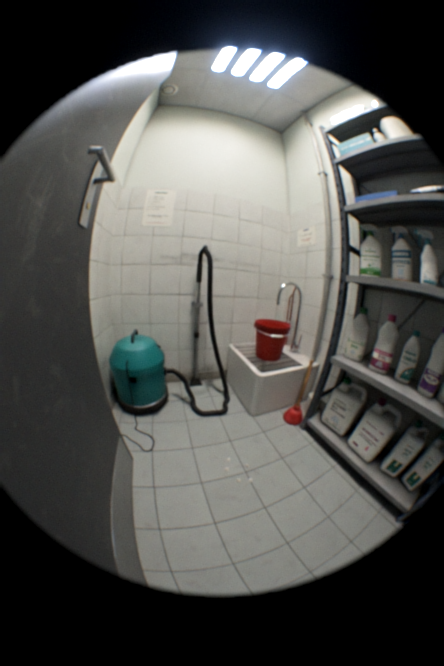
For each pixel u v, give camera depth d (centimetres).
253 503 36.7
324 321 94.8
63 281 22.2
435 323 26.4
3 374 6.5
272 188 107.5
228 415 91.4
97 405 34.3
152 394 82.6
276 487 43.2
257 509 33.6
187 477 48.6
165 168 80.7
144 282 99.3
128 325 102.3
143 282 99.1
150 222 89.9
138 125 47.7
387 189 33.8
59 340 21.5
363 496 22.6
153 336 109.6
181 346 117.7
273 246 120.5
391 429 30.7
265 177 103.0
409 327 40.6
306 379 79.2
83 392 28.3
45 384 15.4
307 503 31.6
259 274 122.9
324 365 68.0
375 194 33.5
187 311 113.0
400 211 27.3
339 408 60.6
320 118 40.7
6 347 7.9
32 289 13.4
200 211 97.9
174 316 111.0
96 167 19.6
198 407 96.9
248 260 117.3
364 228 47.0
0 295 6.7
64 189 13.7
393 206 28.9
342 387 63.9
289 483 44.1
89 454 21.8
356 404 52.3
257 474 51.2
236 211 104.9
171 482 44.7
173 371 96.6
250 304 126.5
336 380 78.3
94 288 68.3
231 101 52.0
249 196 104.5
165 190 86.0
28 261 11.3
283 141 93.4
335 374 83.9
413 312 37.9
